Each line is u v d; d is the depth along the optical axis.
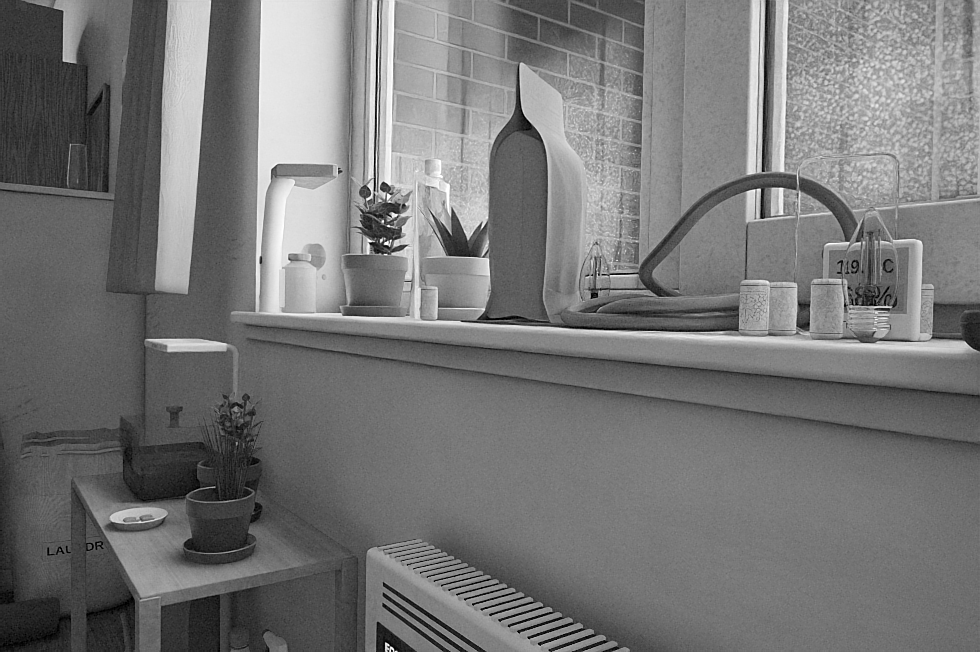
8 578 2.165
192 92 1.403
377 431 1.033
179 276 1.381
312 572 0.976
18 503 1.953
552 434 0.726
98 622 1.984
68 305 2.250
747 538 0.544
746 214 0.757
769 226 0.733
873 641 0.467
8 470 2.168
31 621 1.840
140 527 1.092
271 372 1.391
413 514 0.949
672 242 0.680
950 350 0.400
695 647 0.582
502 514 0.793
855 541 0.477
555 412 0.722
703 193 0.800
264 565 0.961
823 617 0.495
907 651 0.449
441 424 0.894
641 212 0.905
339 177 1.567
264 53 1.461
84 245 2.271
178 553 0.998
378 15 1.518
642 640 0.628
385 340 0.989
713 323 0.605
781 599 0.521
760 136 0.766
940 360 0.400
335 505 1.149
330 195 1.556
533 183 0.815
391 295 1.173
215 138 1.715
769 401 0.517
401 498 0.976
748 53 0.754
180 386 1.985
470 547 0.842
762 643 0.533
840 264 0.544
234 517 0.970
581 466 0.691
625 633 0.644
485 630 0.652
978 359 0.385
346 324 1.025
